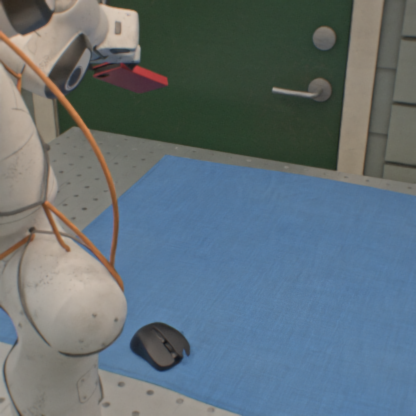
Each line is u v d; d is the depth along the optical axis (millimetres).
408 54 1963
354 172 2158
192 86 2251
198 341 1344
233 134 2267
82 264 847
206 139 2310
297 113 2161
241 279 1520
